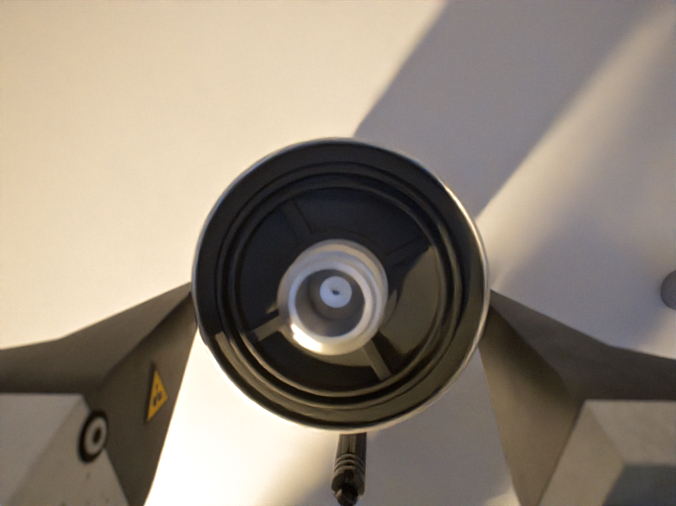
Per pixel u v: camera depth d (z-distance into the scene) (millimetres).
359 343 97
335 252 95
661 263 221
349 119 225
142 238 241
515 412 94
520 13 213
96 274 245
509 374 97
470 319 112
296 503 251
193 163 234
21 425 62
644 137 215
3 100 238
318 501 250
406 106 222
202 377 247
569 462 72
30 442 60
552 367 79
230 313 117
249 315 117
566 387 73
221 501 255
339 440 202
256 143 230
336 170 107
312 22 221
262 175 112
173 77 230
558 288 226
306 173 108
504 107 218
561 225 223
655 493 62
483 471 240
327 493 249
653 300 223
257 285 116
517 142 220
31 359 78
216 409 248
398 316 114
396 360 115
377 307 95
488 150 221
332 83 224
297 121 227
